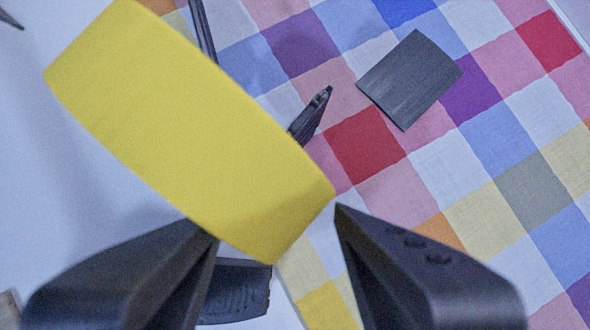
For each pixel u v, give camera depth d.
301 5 0.414
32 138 0.363
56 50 0.384
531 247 0.375
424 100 0.396
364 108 0.393
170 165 0.095
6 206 0.348
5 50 0.380
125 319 0.067
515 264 0.371
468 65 0.413
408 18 0.420
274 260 0.131
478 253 0.370
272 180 0.106
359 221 0.118
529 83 0.414
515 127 0.402
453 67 0.406
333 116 0.389
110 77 0.097
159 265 0.083
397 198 0.376
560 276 0.371
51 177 0.357
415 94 0.395
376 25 0.415
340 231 0.137
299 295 0.350
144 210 0.357
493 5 0.432
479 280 0.075
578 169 0.397
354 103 0.394
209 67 0.096
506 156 0.394
